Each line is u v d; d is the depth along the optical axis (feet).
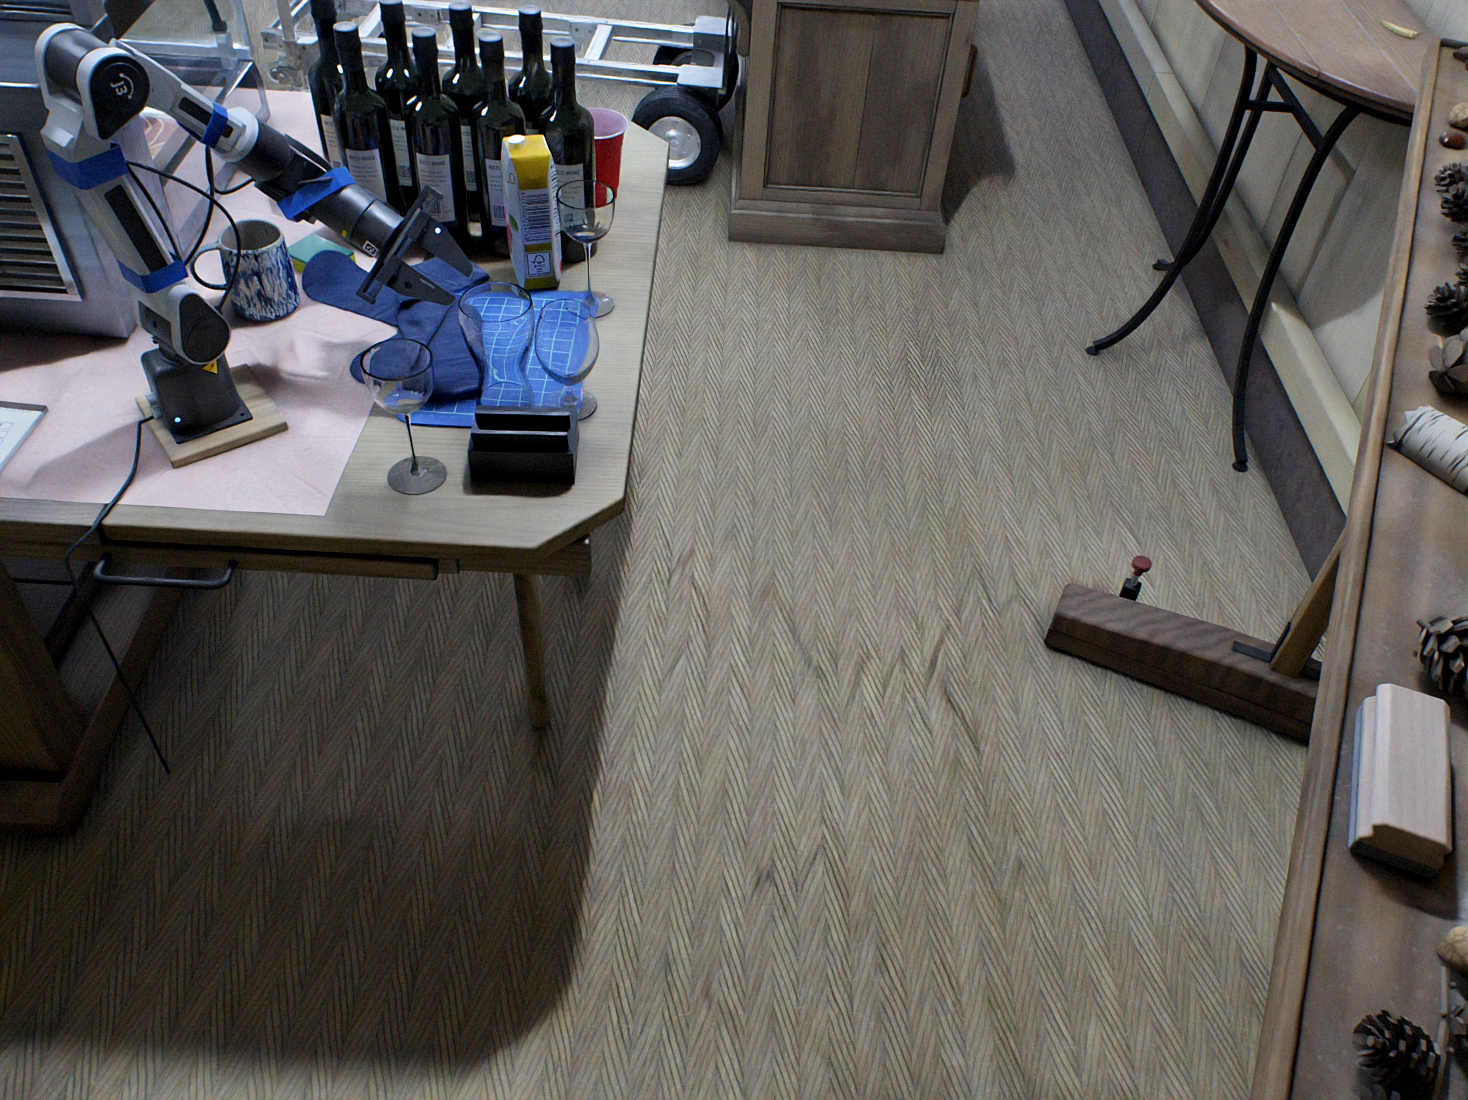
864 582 7.576
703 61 11.385
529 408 4.646
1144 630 6.919
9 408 4.671
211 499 4.417
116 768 6.340
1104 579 7.708
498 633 7.124
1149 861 6.282
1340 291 7.825
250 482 4.489
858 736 6.742
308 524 4.357
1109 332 9.655
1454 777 2.746
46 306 4.908
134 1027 5.406
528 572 4.609
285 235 5.674
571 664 6.991
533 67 5.372
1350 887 2.532
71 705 5.952
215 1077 5.274
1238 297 9.128
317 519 4.377
